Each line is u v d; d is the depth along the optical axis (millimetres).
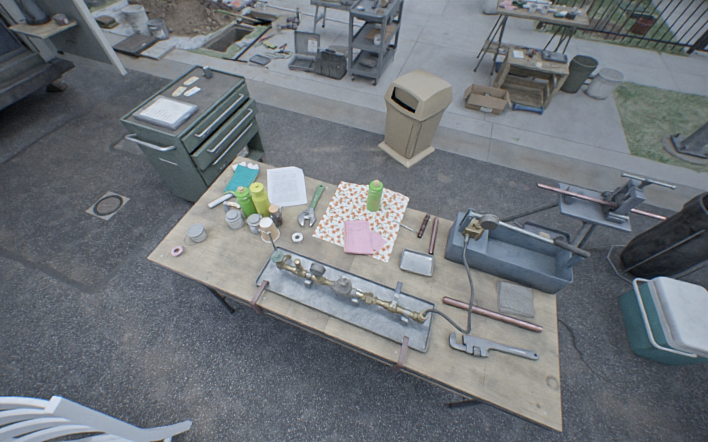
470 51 4447
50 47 3034
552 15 3412
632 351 1960
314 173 2880
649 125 3386
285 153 3041
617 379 1863
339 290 1160
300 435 1660
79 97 3550
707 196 1857
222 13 4934
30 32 2434
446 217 2595
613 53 4509
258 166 1730
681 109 3648
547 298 1286
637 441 1677
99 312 2041
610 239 2494
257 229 1426
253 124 2495
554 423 1018
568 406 1771
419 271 1346
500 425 1708
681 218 1897
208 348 1919
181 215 2546
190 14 4836
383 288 1294
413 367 1113
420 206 2662
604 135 3307
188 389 1781
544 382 1093
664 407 1778
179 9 4799
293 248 1408
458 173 2922
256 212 1500
